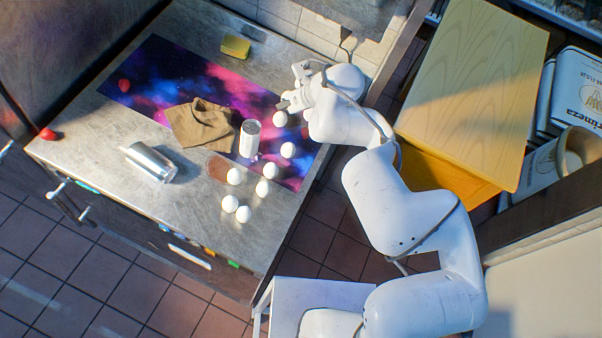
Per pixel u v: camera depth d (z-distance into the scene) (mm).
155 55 1268
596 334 1230
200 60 1292
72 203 1447
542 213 1631
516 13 2639
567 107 2098
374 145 738
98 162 1073
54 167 1064
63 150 1070
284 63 1355
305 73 878
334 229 2075
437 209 529
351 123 716
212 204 1079
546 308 1492
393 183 561
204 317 1766
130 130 1134
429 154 1668
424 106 1597
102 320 1686
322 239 2036
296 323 1036
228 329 1762
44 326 1638
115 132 1122
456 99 1648
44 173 1220
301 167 1181
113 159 1085
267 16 1315
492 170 1513
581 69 2237
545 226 1570
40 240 1785
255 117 1231
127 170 1078
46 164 1086
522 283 1701
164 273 1819
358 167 599
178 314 1752
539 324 1486
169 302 1767
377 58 1257
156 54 1271
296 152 1201
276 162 1173
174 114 1182
